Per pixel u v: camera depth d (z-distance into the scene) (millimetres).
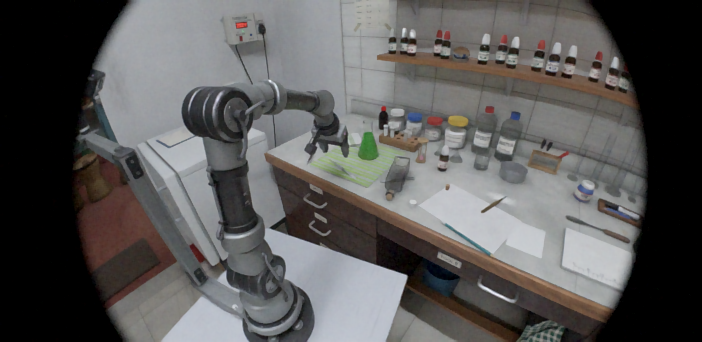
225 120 311
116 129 1011
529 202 730
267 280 444
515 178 798
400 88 1177
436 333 1206
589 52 676
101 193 2182
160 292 1398
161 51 1062
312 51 1408
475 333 1190
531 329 734
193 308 623
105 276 1442
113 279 1432
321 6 1226
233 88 317
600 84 638
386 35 1094
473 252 593
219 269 1558
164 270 1536
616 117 700
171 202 976
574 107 779
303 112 1715
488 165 910
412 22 997
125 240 1748
